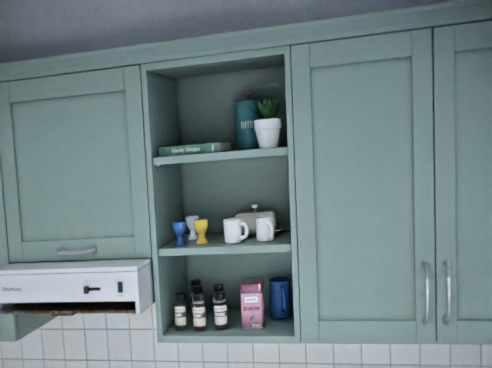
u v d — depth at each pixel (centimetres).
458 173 163.1
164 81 199.2
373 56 164.7
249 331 187.9
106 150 189.4
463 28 158.1
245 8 205.0
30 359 242.5
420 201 165.8
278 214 207.1
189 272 218.1
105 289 181.9
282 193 206.0
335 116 169.9
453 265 165.4
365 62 166.2
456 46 159.0
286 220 206.6
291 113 172.4
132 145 186.1
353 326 174.5
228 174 210.2
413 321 169.9
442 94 161.2
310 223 174.4
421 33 160.9
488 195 161.8
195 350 222.9
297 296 178.1
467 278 165.6
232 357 219.4
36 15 225.6
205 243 192.5
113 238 191.4
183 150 186.1
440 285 166.9
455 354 198.8
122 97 186.0
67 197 194.9
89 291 183.4
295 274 177.5
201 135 211.1
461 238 164.8
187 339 188.8
